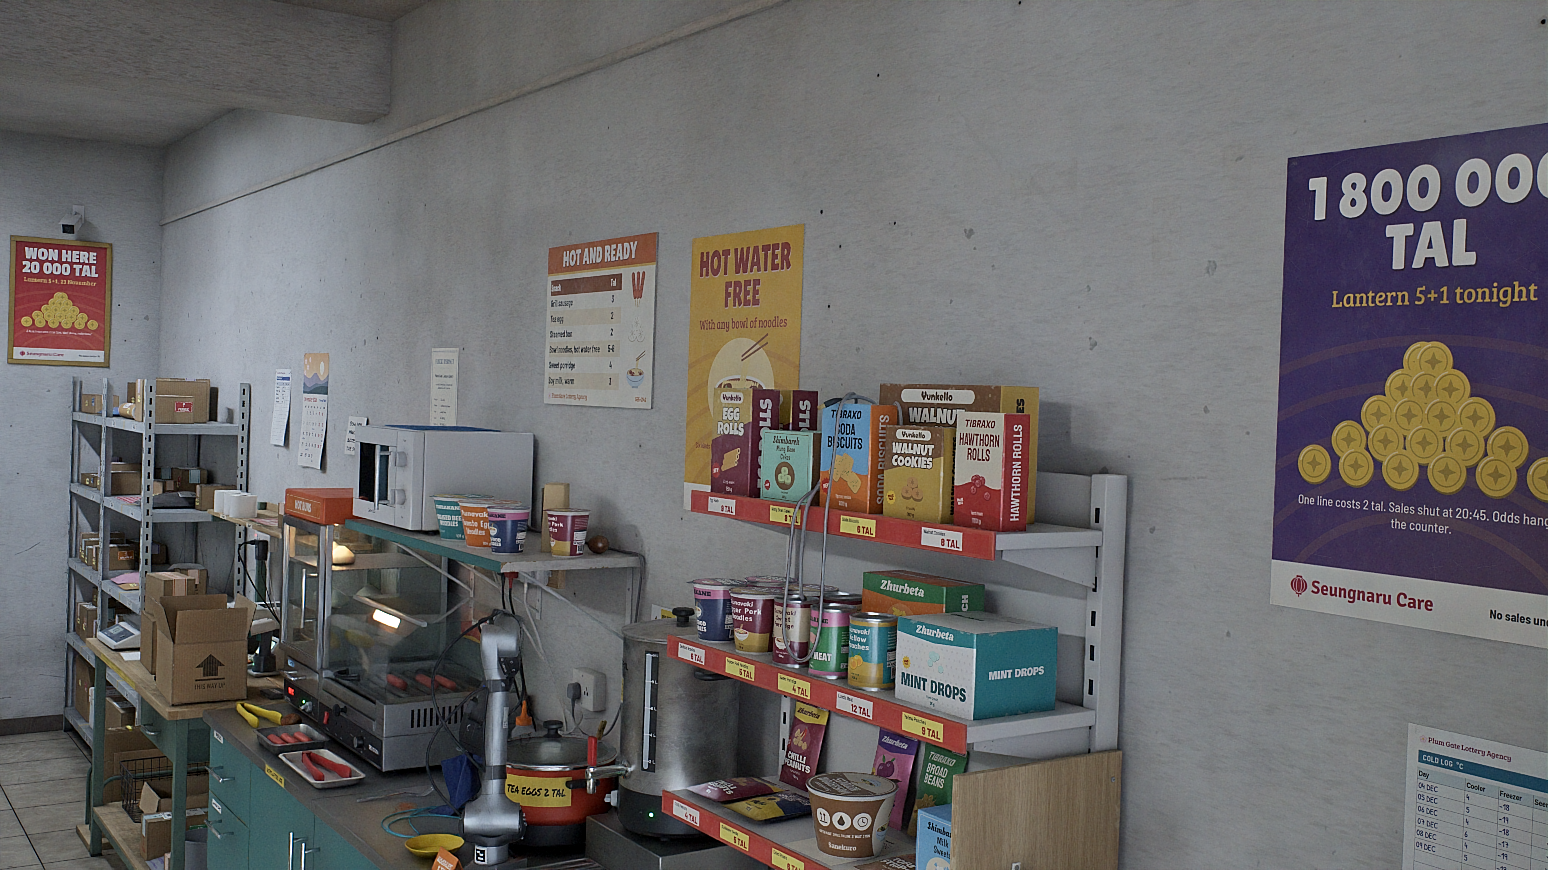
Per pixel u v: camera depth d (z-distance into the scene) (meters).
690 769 2.768
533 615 3.801
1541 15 1.648
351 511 4.014
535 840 2.986
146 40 4.348
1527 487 1.650
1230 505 1.988
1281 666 1.916
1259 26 1.964
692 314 3.165
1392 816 1.781
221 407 6.508
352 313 5.045
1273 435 1.933
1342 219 1.852
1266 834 1.931
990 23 2.402
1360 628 1.822
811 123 2.815
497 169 4.046
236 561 6.092
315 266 5.404
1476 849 1.691
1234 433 1.985
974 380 2.418
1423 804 1.746
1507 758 1.663
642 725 2.782
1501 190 1.681
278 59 4.568
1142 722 2.109
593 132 3.571
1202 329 2.033
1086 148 2.220
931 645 2.080
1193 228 2.049
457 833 3.106
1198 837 2.022
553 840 2.988
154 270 7.585
